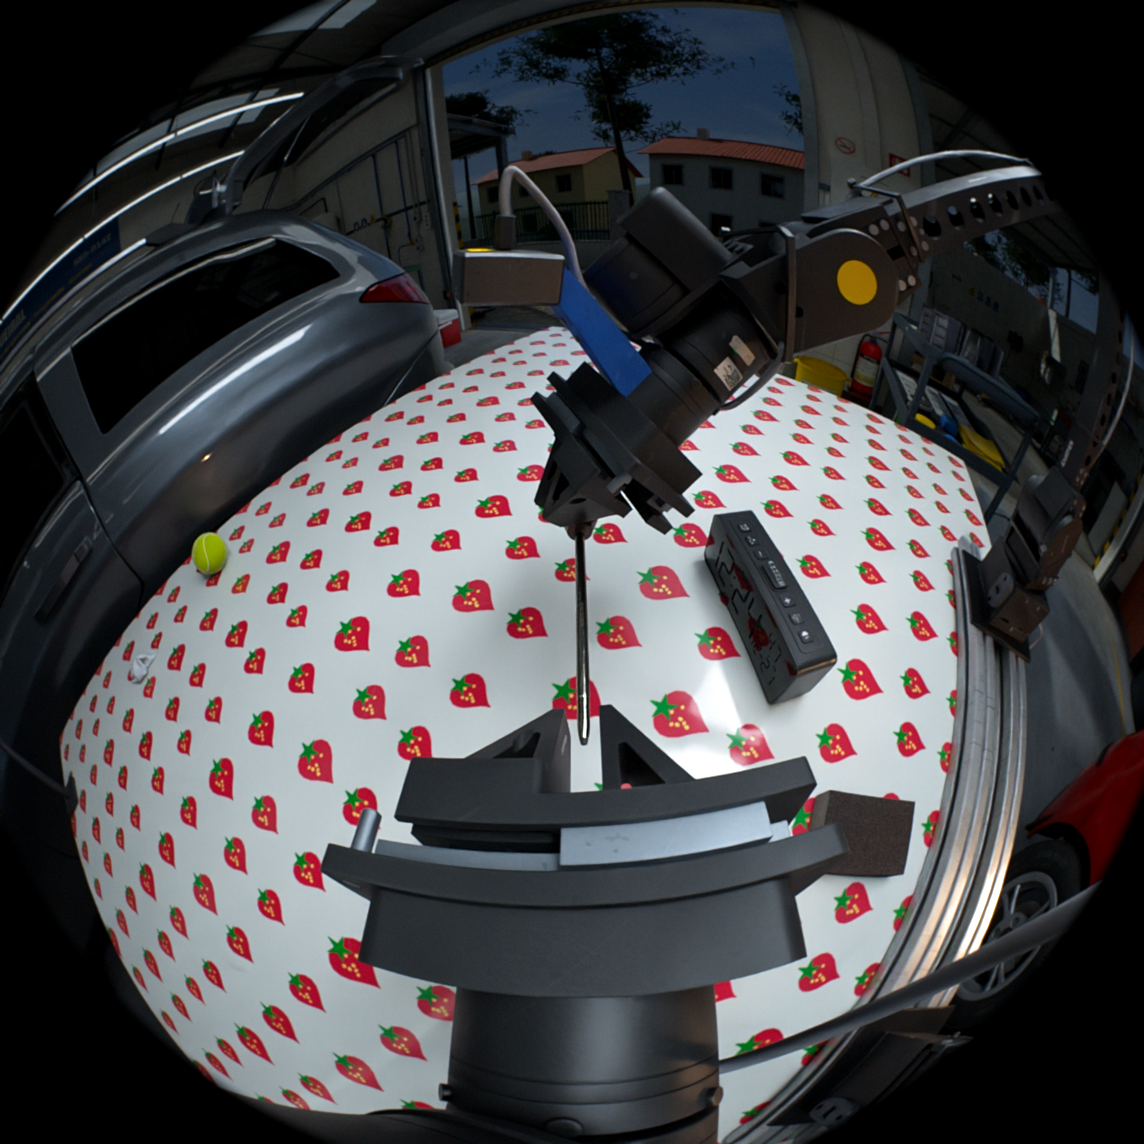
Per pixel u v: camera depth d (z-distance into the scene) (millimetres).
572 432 214
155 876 165
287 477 636
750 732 302
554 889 54
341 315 690
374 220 3003
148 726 298
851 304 125
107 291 226
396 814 69
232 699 338
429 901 54
